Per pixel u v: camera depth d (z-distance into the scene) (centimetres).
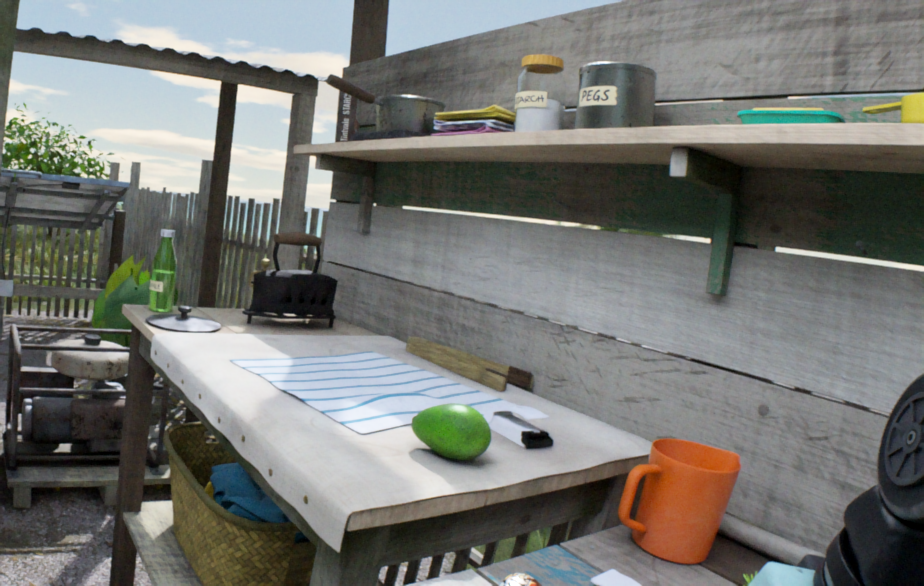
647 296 83.1
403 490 61.6
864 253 51.2
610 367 88.5
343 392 94.3
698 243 75.2
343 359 115.6
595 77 78.7
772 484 60.1
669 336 78.7
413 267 140.9
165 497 221.8
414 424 72.1
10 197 388.4
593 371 91.7
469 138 100.2
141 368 152.9
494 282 116.0
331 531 60.3
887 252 49.2
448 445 67.6
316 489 64.1
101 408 212.0
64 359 214.5
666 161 77.9
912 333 45.7
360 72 166.4
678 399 76.0
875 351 49.8
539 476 66.9
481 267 119.8
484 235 119.5
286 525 109.5
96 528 194.6
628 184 87.6
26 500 201.9
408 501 60.1
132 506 156.8
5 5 138.9
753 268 66.6
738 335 68.0
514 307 110.4
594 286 93.1
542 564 59.5
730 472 54.7
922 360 44.2
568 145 80.9
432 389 99.3
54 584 161.1
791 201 61.6
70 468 215.2
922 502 15.3
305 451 71.1
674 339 77.9
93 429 212.0
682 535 56.9
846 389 52.7
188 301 332.7
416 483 63.0
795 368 59.6
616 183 89.9
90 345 223.1
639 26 84.8
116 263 433.8
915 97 38.6
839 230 55.2
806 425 57.1
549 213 103.6
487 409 82.7
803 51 59.2
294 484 68.6
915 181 46.0
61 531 190.0
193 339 121.9
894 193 48.5
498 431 79.7
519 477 66.3
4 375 342.8
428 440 69.9
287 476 70.3
